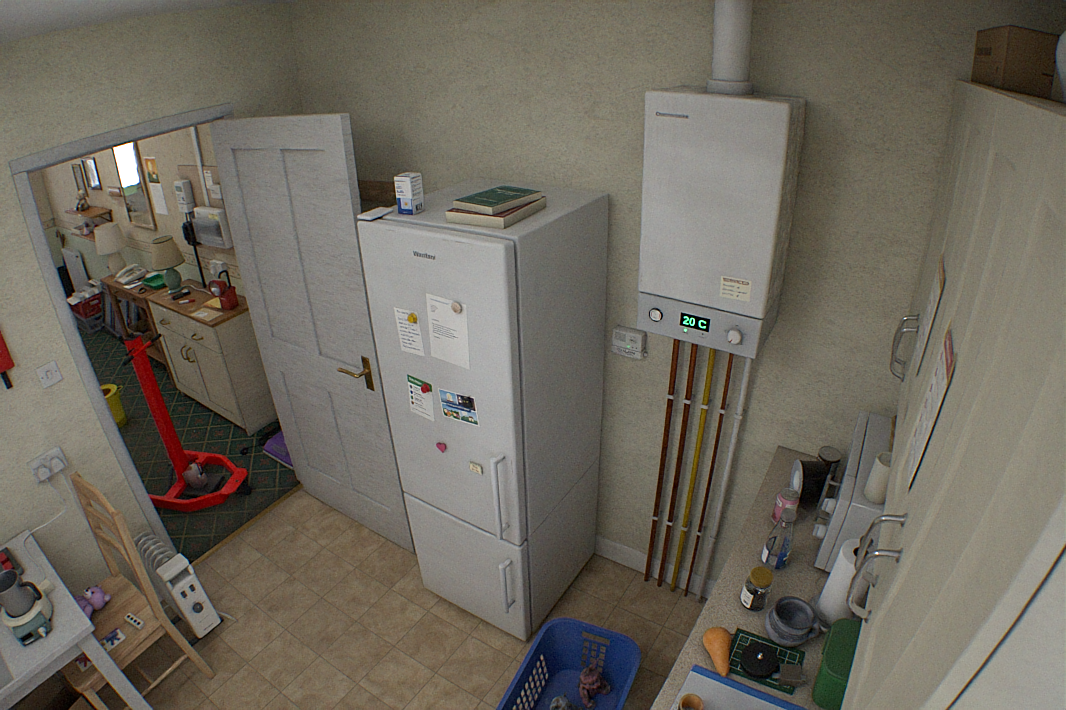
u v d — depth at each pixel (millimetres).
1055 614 272
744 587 1429
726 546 2348
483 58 1960
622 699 1867
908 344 1363
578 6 1695
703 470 2247
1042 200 404
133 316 4753
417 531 2384
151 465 3423
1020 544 290
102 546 2014
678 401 2172
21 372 1795
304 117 1900
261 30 2249
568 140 1940
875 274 1581
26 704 1777
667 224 1594
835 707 1140
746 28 1333
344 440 2719
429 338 1805
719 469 2202
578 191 1939
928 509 597
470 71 2013
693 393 2121
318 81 2431
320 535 2937
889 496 959
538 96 1921
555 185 2049
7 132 1536
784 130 1308
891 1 1227
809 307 1742
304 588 2634
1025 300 412
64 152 1725
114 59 1775
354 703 2128
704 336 1689
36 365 1842
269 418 3797
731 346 1654
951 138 1198
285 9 2306
